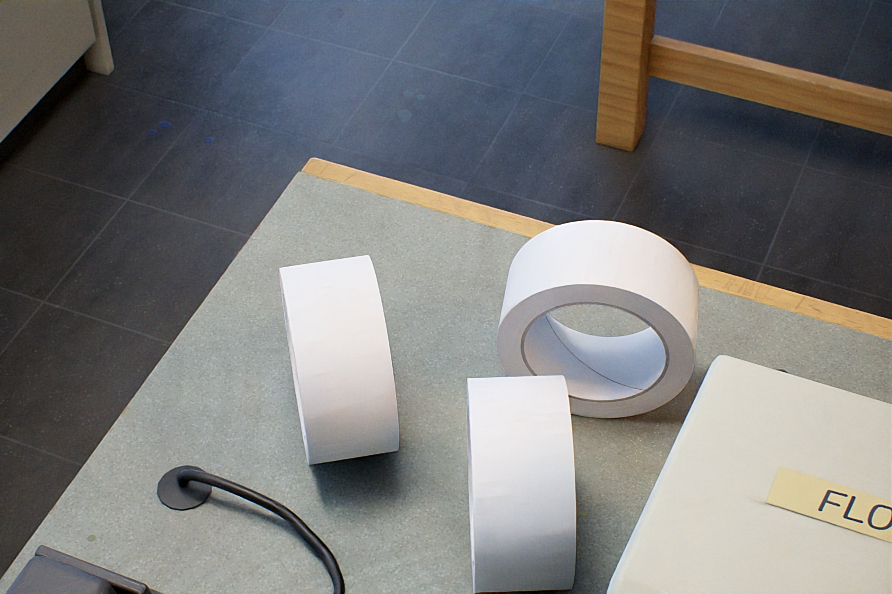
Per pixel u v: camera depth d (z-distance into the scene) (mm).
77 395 2146
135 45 2666
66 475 2055
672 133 2491
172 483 888
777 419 668
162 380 942
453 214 1036
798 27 2670
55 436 2099
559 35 2665
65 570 743
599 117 2439
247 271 1003
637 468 892
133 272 2303
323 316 832
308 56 2638
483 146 2477
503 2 2730
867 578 602
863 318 967
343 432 840
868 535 619
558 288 848
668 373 881
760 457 650
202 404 929
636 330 963
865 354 947
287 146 2485
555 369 914
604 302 850
